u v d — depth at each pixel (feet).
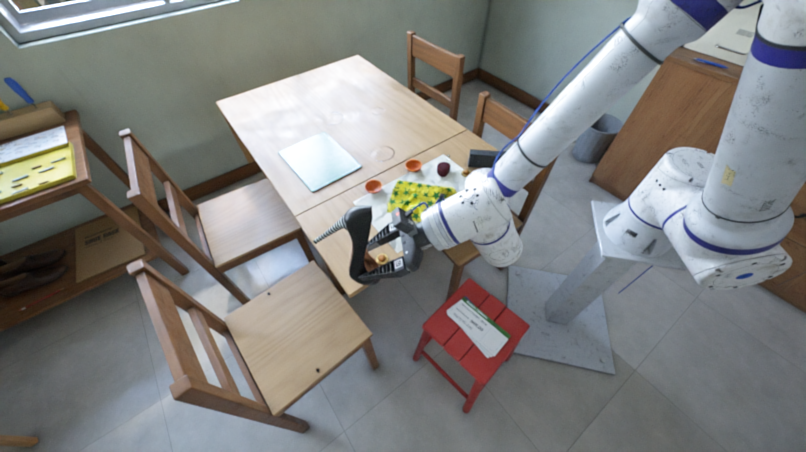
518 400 4.454
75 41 4.445
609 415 4.327
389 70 7.896
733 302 5.300
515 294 5.396
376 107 4.686
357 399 4.494
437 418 4.335
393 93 4.921
